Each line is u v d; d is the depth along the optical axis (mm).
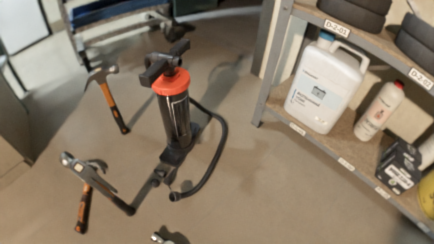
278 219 531
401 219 483
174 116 523
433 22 306
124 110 810
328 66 449
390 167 421
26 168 541
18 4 1016
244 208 556
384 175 447
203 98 884
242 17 1724
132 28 1159
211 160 669
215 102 870
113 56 1136
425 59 247
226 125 781
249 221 528
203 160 668
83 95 869
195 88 931
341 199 569
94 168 596
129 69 1030
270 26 801
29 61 1155
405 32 284
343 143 568
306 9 395
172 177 616
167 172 627
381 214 512
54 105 811
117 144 687
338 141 573
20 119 623
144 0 933
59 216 466
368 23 327
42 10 1545
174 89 447
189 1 1616
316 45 484
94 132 717
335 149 551
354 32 340
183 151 660
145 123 766
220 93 914
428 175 402
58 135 688
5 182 470
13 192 473
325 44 461
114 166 623
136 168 627
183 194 545
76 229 432
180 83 458
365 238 461
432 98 410
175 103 488
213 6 1862
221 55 1164
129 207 485
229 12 1818
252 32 1463
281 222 524
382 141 578
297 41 747
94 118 768
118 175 602
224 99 887
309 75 507
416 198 408
